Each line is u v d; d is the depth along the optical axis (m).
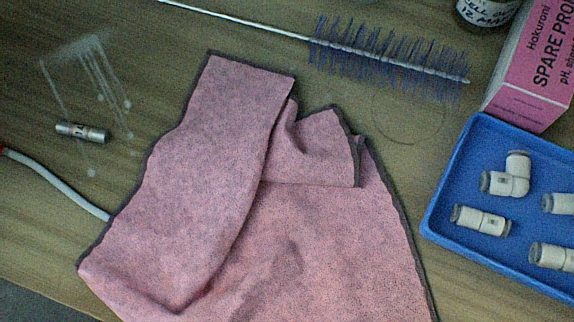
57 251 0.491
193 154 0.483
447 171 0.479
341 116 0.507
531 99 0.448
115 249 0.484
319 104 0.518
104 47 0.534
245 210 0.475
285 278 0.471
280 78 0.512
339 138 0.495
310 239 0.482
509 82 0.444
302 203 0.489
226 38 0.534
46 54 0.534
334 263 0.478
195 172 0.485
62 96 0.524
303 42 0.532
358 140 0.496
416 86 0.520
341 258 0.479
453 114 0.514
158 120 0.517
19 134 0.516
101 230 0.494
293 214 0.483
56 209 0.499
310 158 0.479
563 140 0.506
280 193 0.489
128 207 0.493
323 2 0.541
